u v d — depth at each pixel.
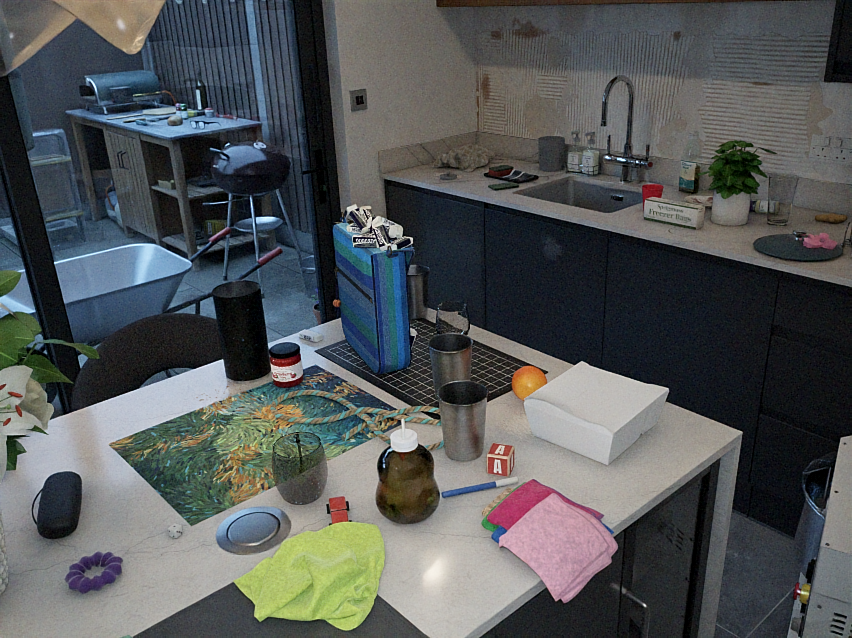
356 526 1.177
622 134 3.186
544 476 1.300
